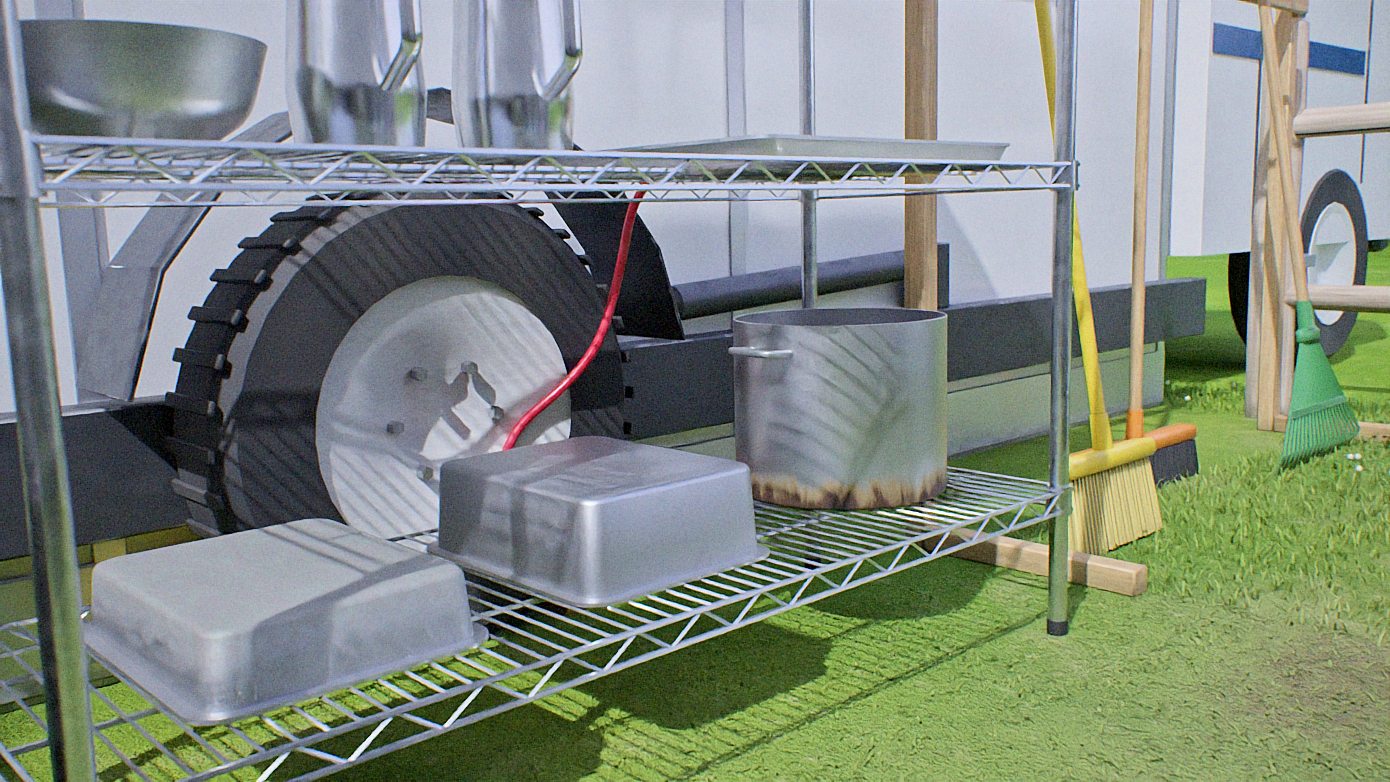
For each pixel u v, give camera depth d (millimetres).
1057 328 1520
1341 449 2717
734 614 1691
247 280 1370
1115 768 1200
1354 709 1329
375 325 1462
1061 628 1571
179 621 924
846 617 1665
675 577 1192
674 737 1295
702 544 1217
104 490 1405
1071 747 1248
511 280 1581
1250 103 3508
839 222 2376
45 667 738
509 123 1136
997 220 2754
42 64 844
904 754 1241
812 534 1881
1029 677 1437
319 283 1397
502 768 1234
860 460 1445
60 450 727
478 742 1297
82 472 1387
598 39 1931
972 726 1304
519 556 1209
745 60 2160
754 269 2222
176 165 900
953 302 2664
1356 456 2499
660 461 1293
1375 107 2897
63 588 733
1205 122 3326
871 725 1313
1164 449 2398
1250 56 3471
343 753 1281
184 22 1494
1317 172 3892
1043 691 1394
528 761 1248
